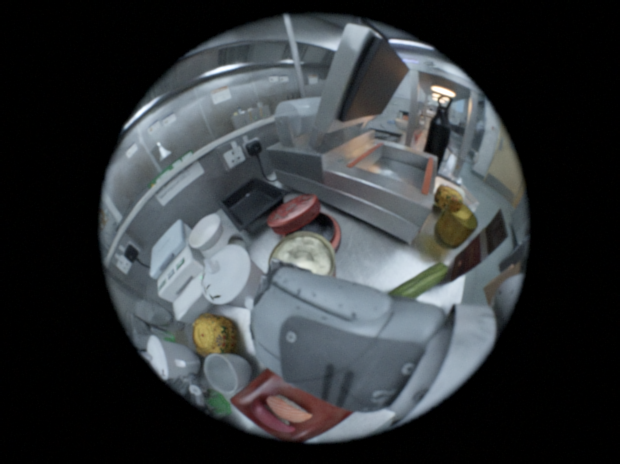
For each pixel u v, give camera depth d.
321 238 0.154
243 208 0.392
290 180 0.377
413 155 0.294
